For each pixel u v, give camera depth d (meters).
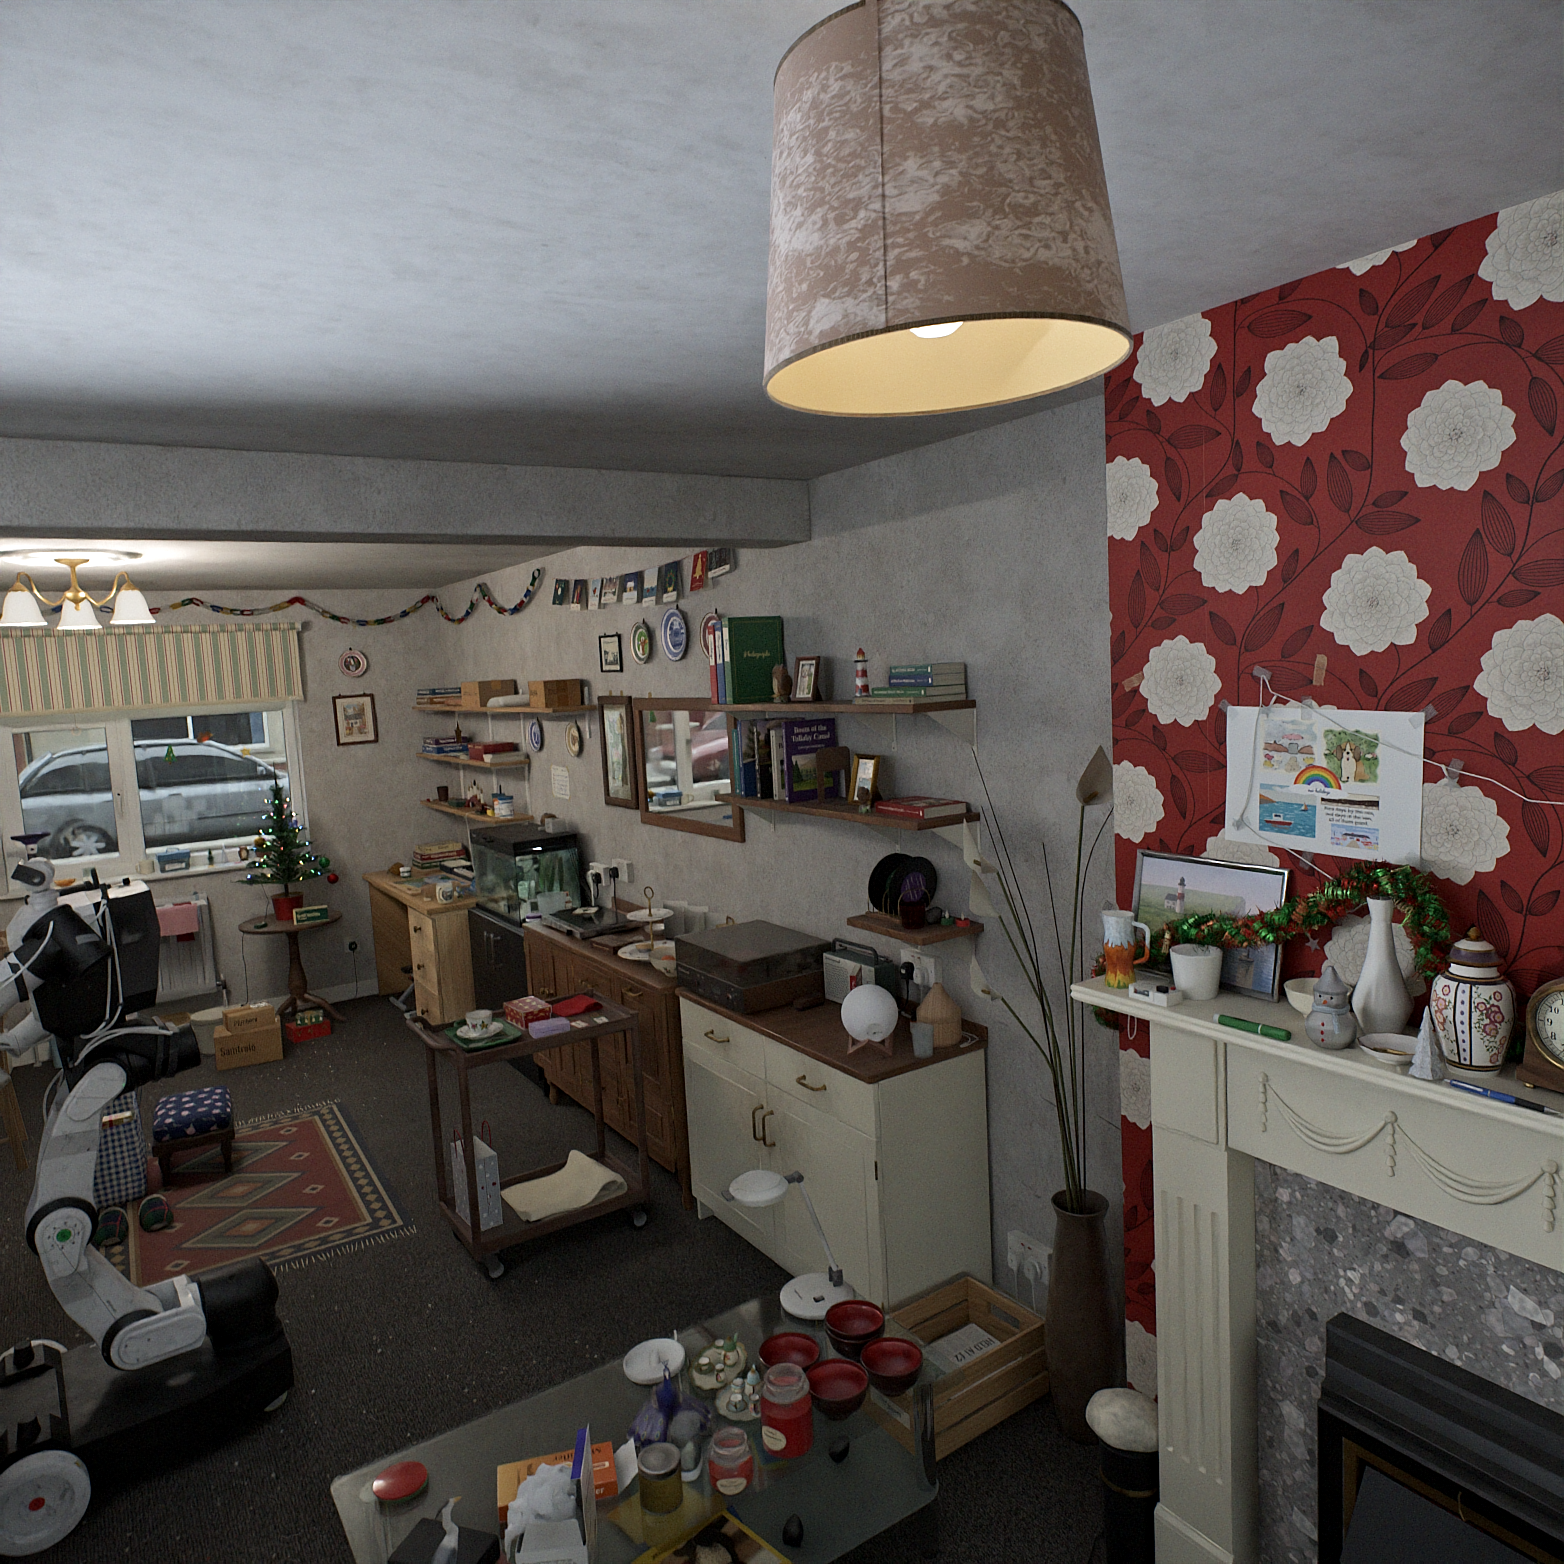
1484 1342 1.651
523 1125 4.576
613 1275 3.403
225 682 6.050
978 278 0.710
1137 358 2.007
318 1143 4.494
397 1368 2.999
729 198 1.328
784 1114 3.152
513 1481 1.959
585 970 4.165
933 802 2.959
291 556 4.686
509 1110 4.742
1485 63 1.105
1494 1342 1.639
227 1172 4.269
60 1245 2.570
